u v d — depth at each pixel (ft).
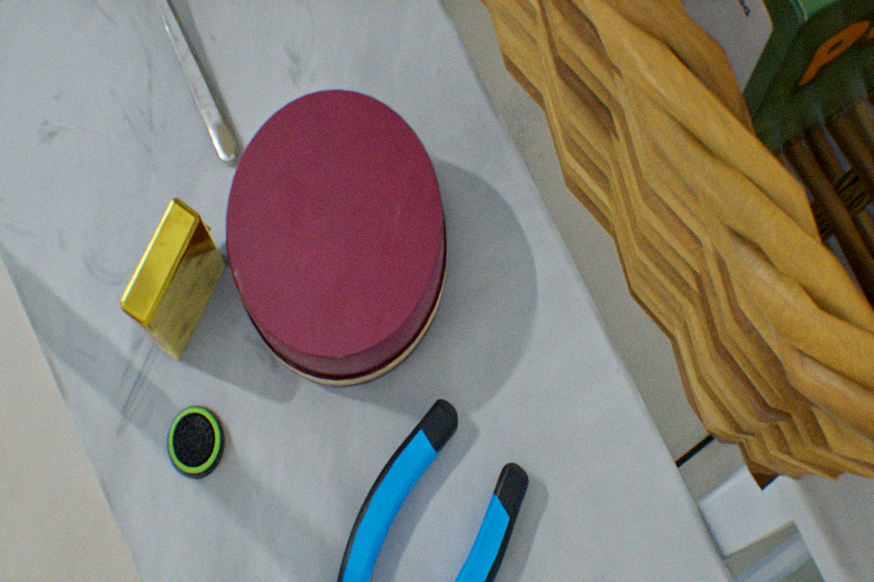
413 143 1.661
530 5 0.768
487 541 1.693
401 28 1.845
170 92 1.833
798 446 0.696
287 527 1.737
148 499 1.744
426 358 1.771
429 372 1.768
